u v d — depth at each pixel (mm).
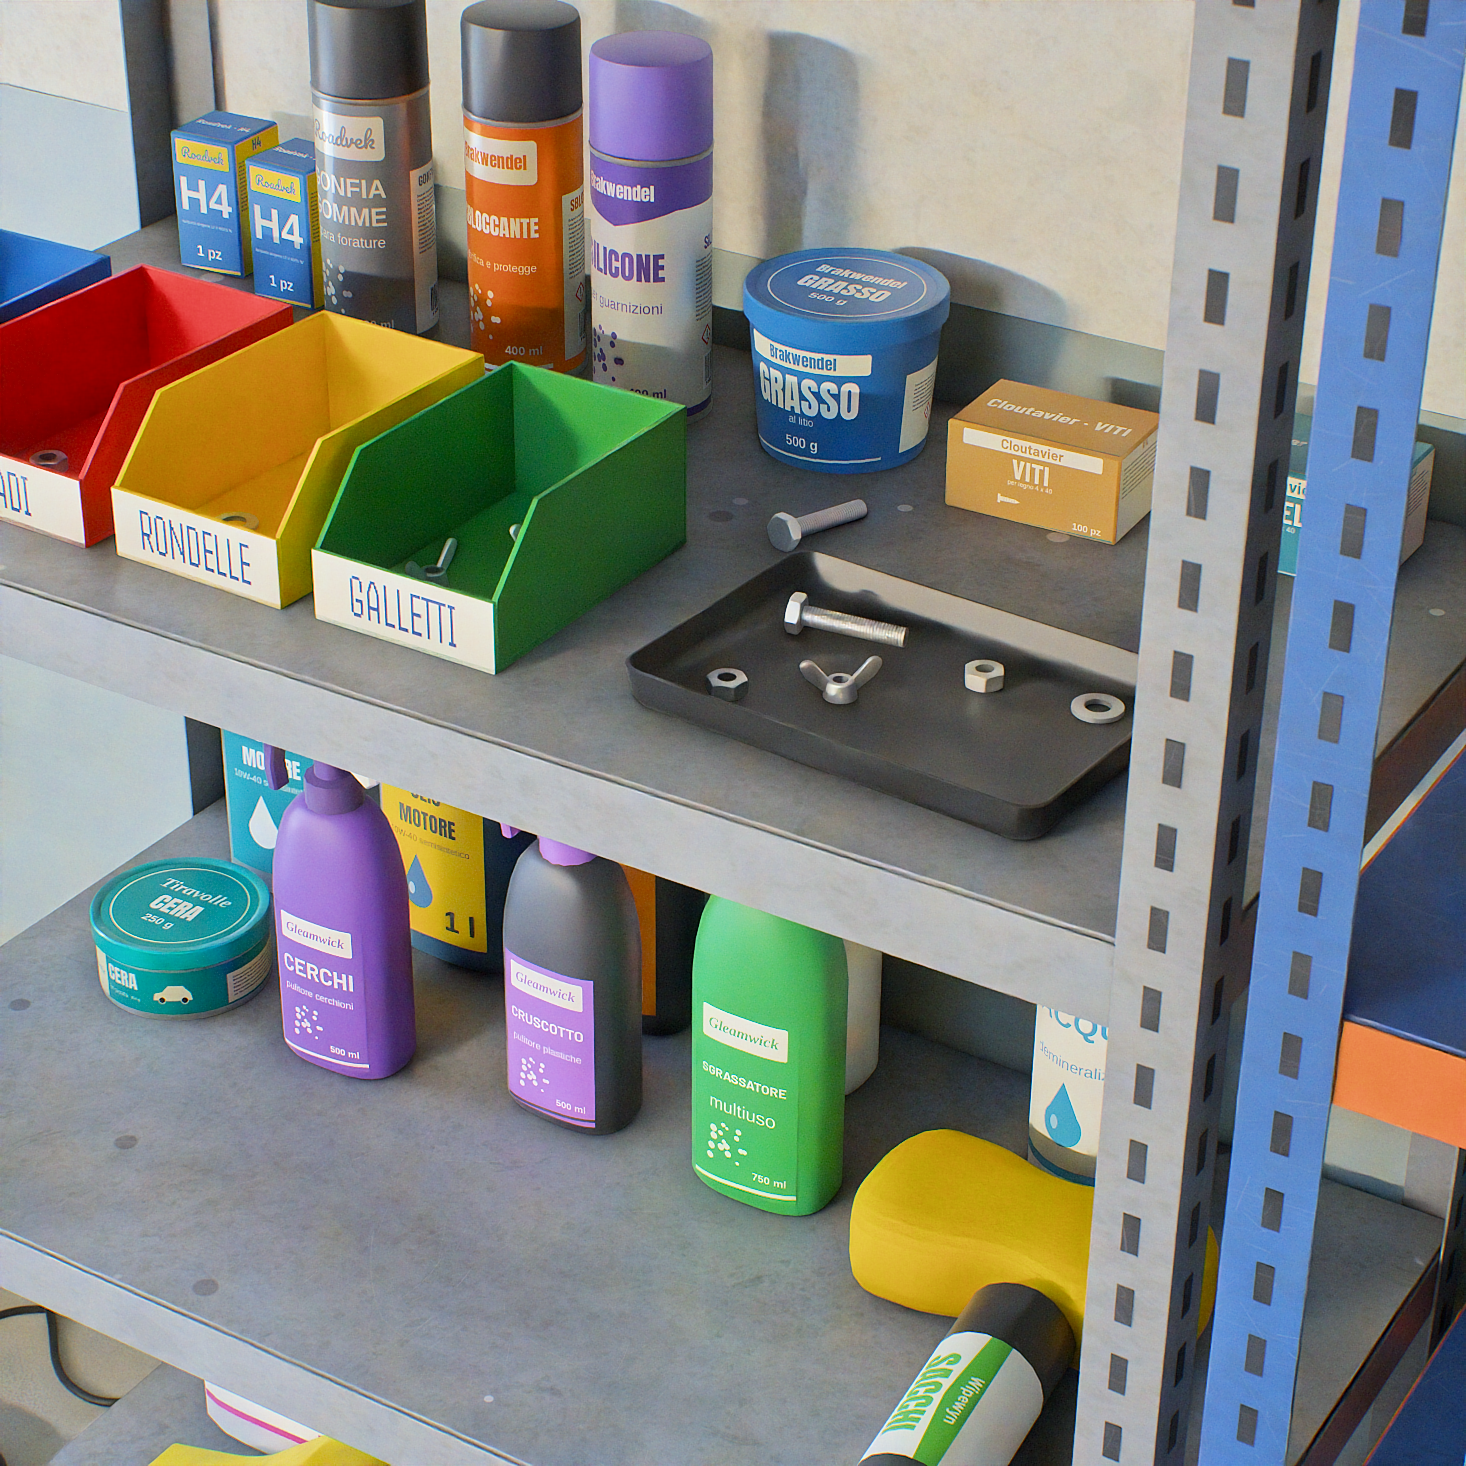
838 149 1714
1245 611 1171
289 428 1638
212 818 2158
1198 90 1083
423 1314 1710
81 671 1528
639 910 1889
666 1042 1933
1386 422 1099
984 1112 1873
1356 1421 1695
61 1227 1772
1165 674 1192
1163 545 1168
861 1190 1721
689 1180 1814
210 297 1672
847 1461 1613
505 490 1607
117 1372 2449
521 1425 1634
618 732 1407
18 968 1997
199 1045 1926
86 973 1993
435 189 1873
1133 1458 1375
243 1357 1697
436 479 1550
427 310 1779
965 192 1684
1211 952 1247
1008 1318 1617
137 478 1549
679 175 1629
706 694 1393
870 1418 1641
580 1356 1681
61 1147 1836
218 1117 1862
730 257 1781
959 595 1527
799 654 1466
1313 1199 1262
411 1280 1734
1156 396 1673
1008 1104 1880
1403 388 1090
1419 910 1285
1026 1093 1890
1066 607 1517
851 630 1471
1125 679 1436
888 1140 1848
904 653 1468
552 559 1467
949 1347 1604
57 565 1546
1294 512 1530
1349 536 1125
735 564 1554
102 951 1951
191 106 1938
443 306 1844
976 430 1585
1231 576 1159
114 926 1947
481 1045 1928
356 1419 1667
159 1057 1915
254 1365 1694
